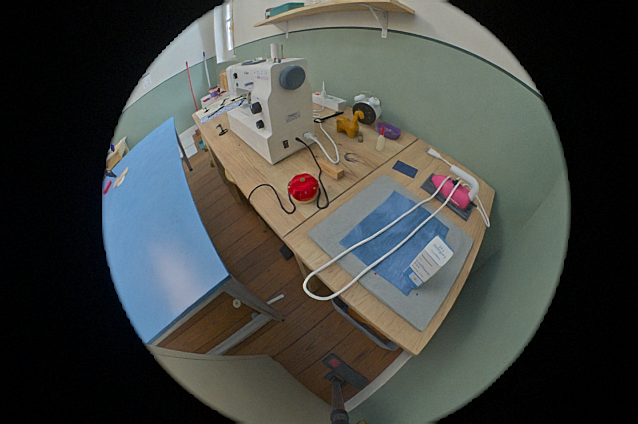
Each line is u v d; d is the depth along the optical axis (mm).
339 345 839
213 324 831
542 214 335
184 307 302
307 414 347
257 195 474
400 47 481
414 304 304
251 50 1059
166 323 257
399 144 633
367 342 848
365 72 665
